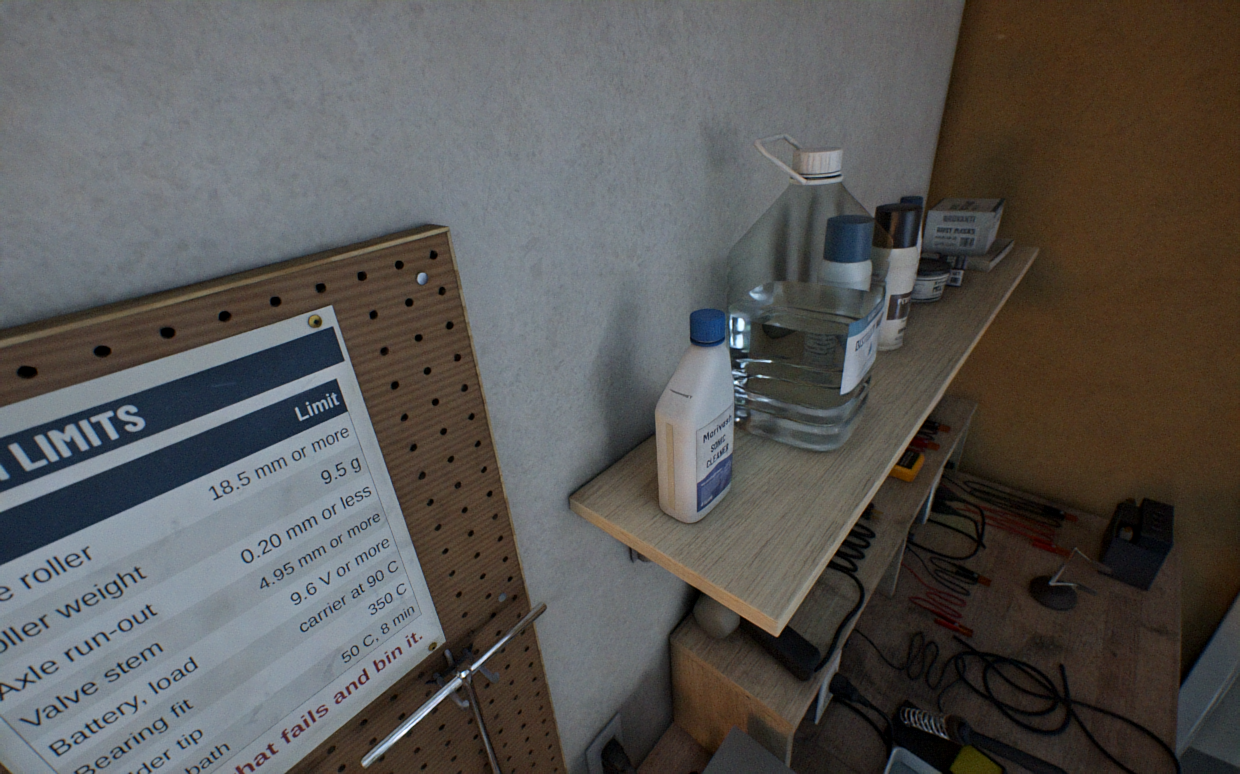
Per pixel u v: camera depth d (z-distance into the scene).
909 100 1.002
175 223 0.269
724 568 0.447
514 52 0.381
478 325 0.420
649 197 0.529
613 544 0.645
